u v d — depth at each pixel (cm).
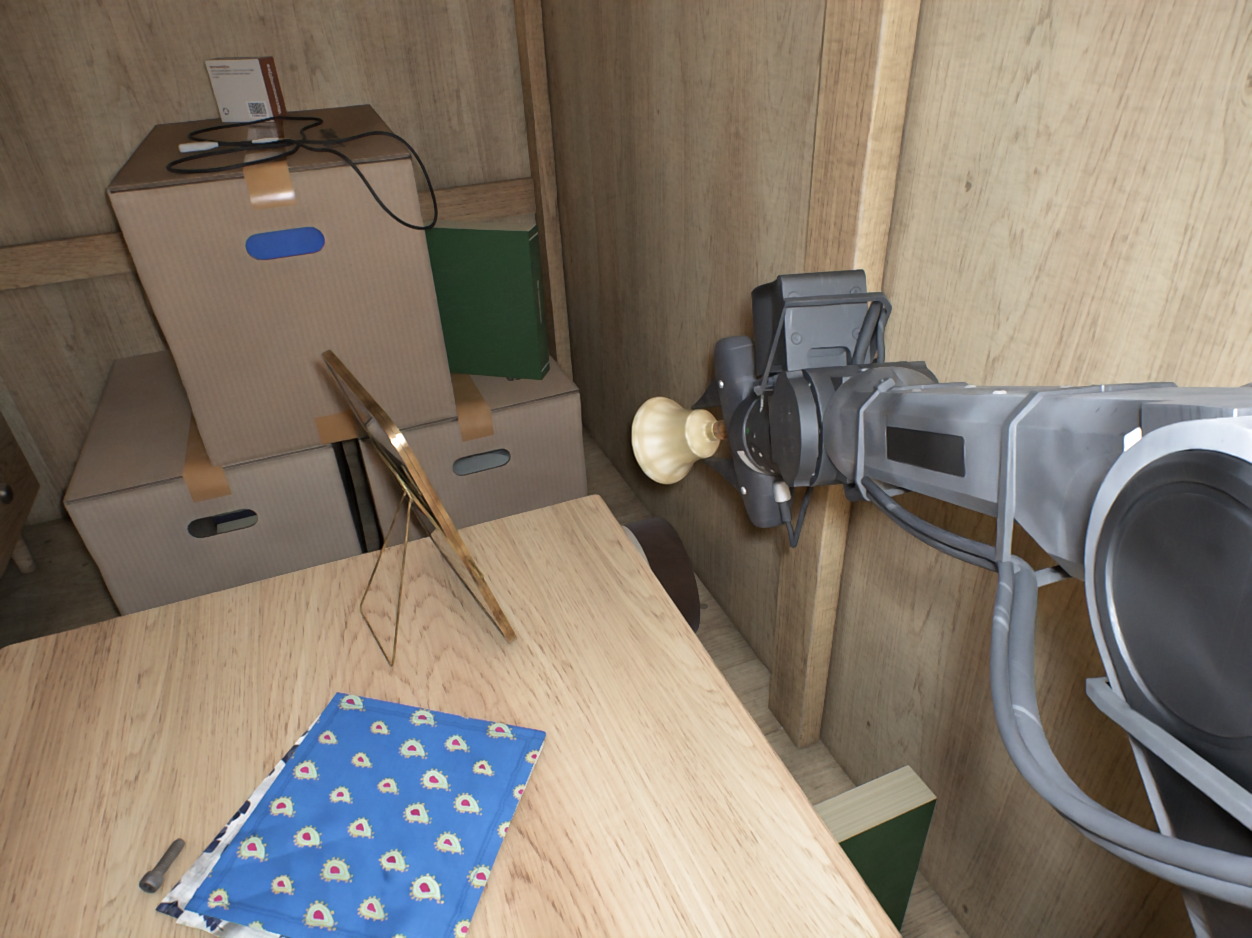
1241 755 11.9
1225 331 46.1
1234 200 44.0
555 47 141.1
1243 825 12.0
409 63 144.7
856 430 32.3
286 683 63.1
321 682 63.0
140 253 90.1
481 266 115.4
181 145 100.3
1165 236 48.0
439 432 114.7
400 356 106.8
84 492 101.7
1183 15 44.2
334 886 48.4
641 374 139.6
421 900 47.3
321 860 49.8
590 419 177.3
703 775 54.3
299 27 136.0
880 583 85.4
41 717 61.2
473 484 121.2
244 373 100.7
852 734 99.1
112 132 133.5
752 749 55.9
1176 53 45.0
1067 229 54.1
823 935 45.1
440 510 54.6
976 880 81.8
